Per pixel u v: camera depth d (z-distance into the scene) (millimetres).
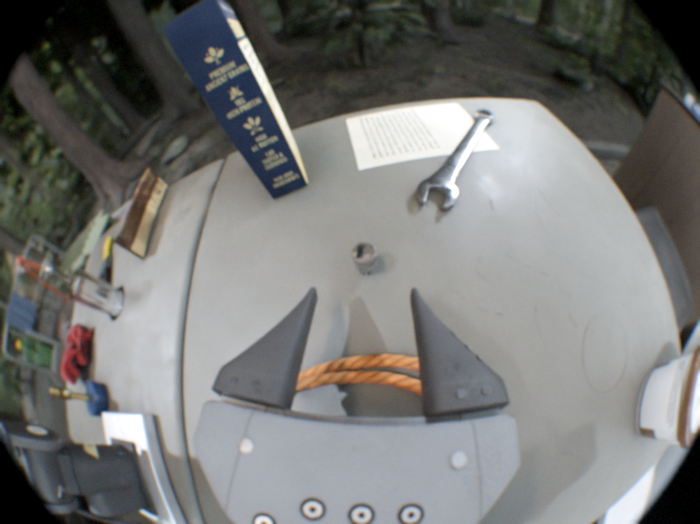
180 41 75
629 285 108
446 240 178
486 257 163
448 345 95
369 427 65
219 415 67
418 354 106
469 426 59
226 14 78
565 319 124
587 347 108
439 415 74
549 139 206
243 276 205
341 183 231
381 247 187
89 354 219
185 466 129
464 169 207
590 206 154
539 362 118
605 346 100
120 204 2139
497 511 72
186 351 182
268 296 190
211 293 206
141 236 264
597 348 103
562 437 84
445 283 162
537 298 138
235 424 64
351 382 140
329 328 167
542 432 93
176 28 65
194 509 102
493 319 142
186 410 155
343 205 216
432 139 236
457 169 199
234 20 103
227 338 180
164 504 88
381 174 225
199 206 280
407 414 128
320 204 223
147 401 164
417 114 266
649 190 308
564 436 84
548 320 129
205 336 185
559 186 174
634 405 60
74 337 207
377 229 196
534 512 58
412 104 283
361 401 138
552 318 128
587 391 92
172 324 201
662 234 194
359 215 207
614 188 152
